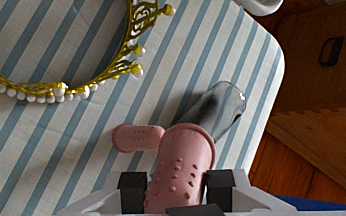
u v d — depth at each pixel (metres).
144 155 0.404
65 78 0.369
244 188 0.151
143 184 0.157
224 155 0.453
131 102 0.400
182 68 0.432
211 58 0.452
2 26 0.345
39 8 0.361
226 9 0.467
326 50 1.427
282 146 1.705
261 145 1.648
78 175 0.370
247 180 0.157
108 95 0.389
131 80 0.402
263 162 1.647
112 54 0.393
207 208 0.120
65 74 0.369
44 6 0.363
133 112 0.401
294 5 1.693
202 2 0.451
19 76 0.349
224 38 0.463
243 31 0.478
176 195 0.143
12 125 0.344
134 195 0.155
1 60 0.343
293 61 1.531
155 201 0.144
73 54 0.374
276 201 0.140
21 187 0.344
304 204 0.730
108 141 0.386
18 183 0.343
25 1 0.355
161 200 0.143
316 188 1.793
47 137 0.358
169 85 0.423
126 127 0.379
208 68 0.449
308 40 1.525
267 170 1.656
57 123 0.363
